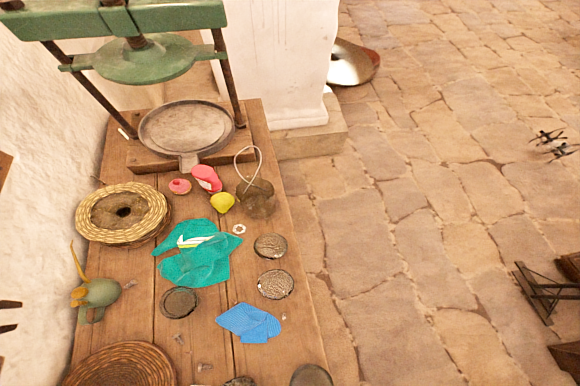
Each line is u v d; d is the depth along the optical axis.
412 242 1.617
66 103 0.841
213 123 0.918
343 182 1.831
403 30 2.795
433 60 2.539
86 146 0.897
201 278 0.721
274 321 0.682
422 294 1.465
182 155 0.857
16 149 0.631
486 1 3.122
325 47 1.193
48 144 0.733
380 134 2.056
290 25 1.066
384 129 2.085
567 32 2.804
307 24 1.073
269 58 1.203
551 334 1.373
